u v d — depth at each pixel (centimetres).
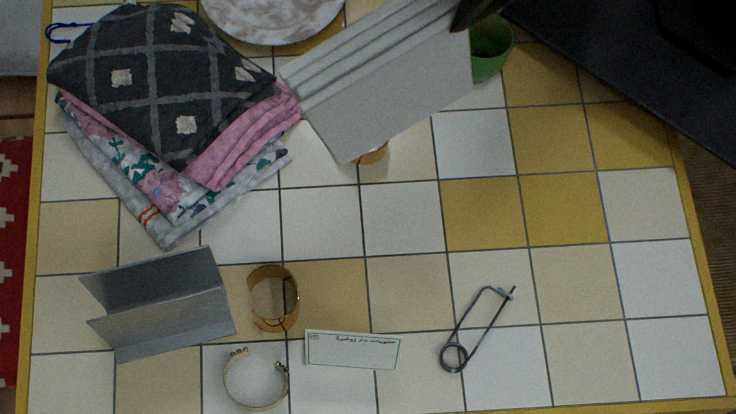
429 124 76.2
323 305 70.3
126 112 70.0
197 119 69.7
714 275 102.9
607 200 73.5
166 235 71.0
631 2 76.2
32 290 70.9
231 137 70.7
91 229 72.8
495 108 76.7
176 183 70.8
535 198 73.6
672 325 69.5
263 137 72.3
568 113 76.5
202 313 65.9
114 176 73.0
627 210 73.1
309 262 71.6
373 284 70.9
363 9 80.6
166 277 66.4
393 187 74.0
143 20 73.7
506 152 75.2
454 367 68.4
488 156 75.0
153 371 68.4
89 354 68.9
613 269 71.2
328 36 79.5
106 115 70.6
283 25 79.4
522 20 75.6
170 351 69.0
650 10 75.9
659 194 73.6
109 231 72.7
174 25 73.4
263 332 69.5
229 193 72.3
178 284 68.6
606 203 73.4
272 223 72.9
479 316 69.9
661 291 70.5
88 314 70.1
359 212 73.2
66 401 67.6
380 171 74.6
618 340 69.1
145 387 67.9
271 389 67.8
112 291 66.1
